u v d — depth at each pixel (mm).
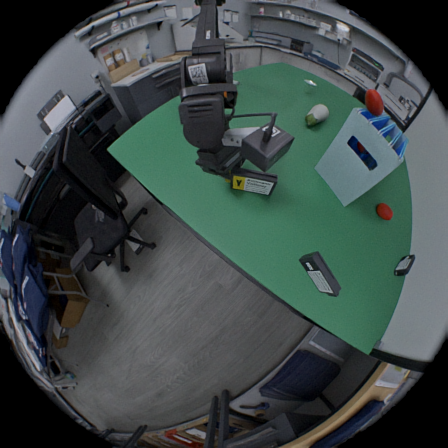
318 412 346
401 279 281
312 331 766
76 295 849
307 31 617
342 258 326
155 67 737
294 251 338
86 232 753
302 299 303
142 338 934
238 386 791
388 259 311
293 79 651
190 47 822
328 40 576
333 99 591
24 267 285
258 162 190
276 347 907
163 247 1168
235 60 1059
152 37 577
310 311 293
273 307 1013
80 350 787
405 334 131
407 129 412
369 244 332
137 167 424
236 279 1087
